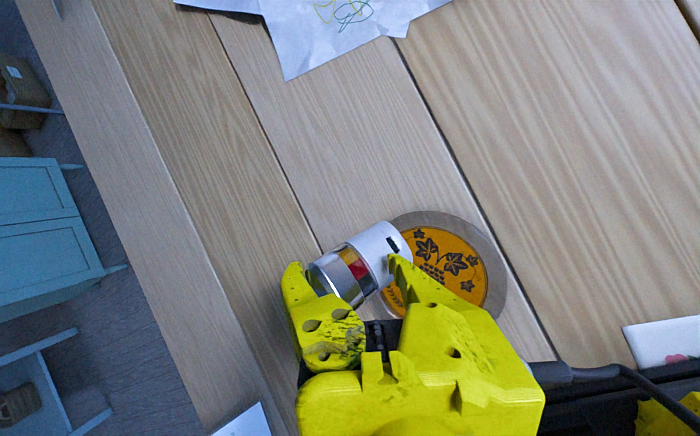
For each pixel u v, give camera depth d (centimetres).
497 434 7.5
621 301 22.3
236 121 34.2
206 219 38.3
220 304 39.5
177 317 43.4
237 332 38.9
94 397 209.1
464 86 24.5
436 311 9.0
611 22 20.4
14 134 193.7
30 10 47.2
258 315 37.1
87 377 209.0
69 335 199.8
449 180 25.9
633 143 20.8
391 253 16.4
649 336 21.9
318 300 10.2
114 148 43.7
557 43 21.7
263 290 36.2
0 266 127.3
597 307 23.0
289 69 30.5
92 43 42.3
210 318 40.6
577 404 22.3
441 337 8.0
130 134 41.8
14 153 187.2
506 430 7.5
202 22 34.2
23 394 186.8
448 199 26.2
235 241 36.9
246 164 34.5
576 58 21.4
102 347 195.3
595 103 21.3
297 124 31.1
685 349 21.2
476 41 23.7
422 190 27.0
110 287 181.6
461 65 24.3
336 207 30.6
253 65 32.2
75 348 210.0
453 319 9.1
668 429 16.1
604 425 20.7
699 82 19.1
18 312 145.1
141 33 38.3
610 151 21.4
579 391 23.2
